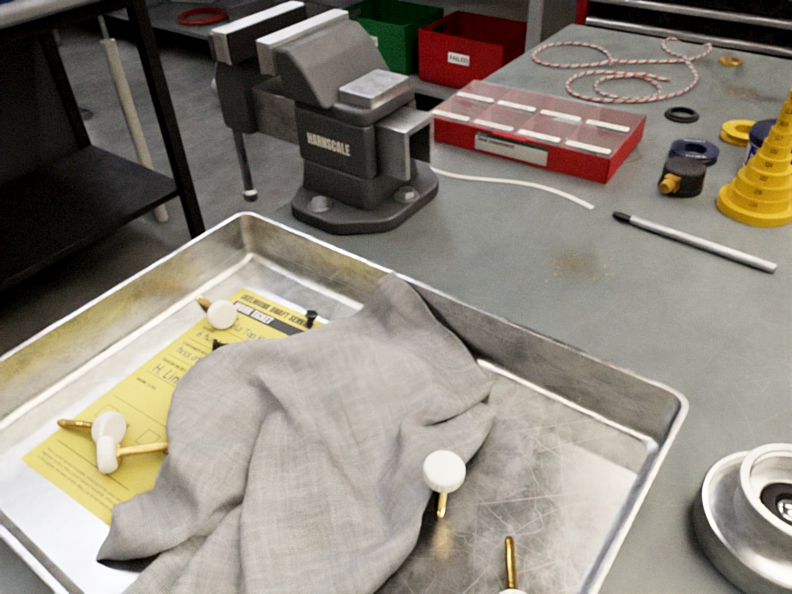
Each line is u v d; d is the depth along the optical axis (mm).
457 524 394
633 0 2067
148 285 535
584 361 440
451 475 360
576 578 366
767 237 620
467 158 764
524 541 384
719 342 512
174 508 391
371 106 596
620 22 2134
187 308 562
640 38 1063
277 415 433
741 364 493
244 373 467
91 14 1636
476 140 768
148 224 2391
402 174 625
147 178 2145
